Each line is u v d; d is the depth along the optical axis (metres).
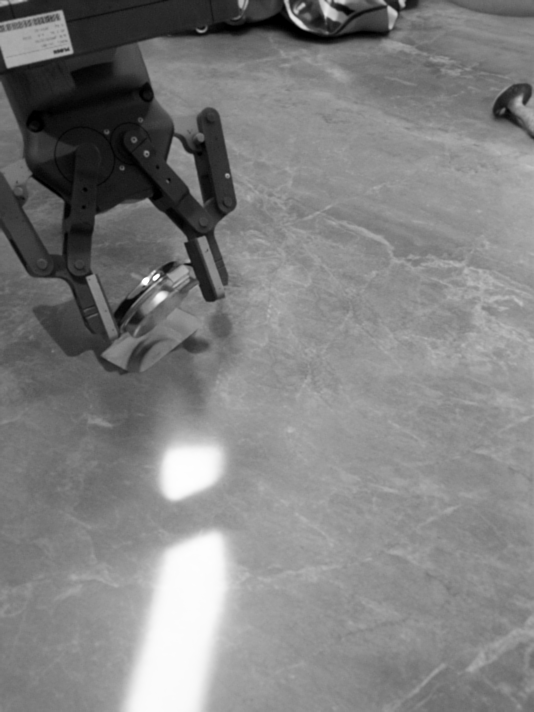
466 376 0.451
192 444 0.408
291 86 0.764
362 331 0.480
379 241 0.557
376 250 0.549
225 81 0.770
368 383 0.445
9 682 0.311
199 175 0.453
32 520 0.370
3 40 0.313
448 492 0.386
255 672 0.316
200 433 0.414
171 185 0.421
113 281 0.516
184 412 0.425
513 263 0.539
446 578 0.350
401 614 0.336
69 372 0.448
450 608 0.339
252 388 0.440
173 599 0.340
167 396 0.434
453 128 0.698
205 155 0.437
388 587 0.346
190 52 0.826
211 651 0.322
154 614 0.334
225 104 0.730
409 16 0.922
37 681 0.312
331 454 0.404
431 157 0.656
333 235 0.562
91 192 0.404
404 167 0.642
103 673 0.314
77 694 0.308
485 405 0.433
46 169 0.401
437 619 0.335
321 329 0.481
